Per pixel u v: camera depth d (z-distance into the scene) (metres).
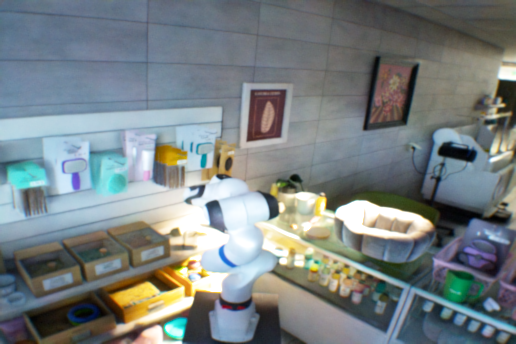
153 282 1.815
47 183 1.379
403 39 2.857
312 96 2.329
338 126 2.639
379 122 2.993
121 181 1.442
